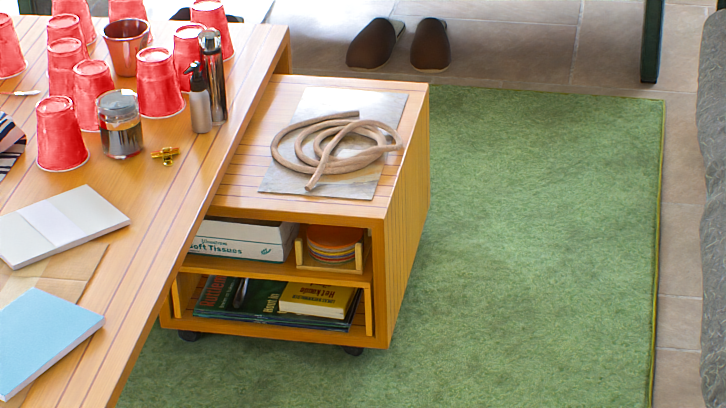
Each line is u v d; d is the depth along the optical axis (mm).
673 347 2659
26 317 2140
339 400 2547
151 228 2357
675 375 2592
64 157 2509
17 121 2673
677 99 3441
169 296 2620
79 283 2228
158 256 2289
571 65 3604
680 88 3486
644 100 3418
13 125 2566
